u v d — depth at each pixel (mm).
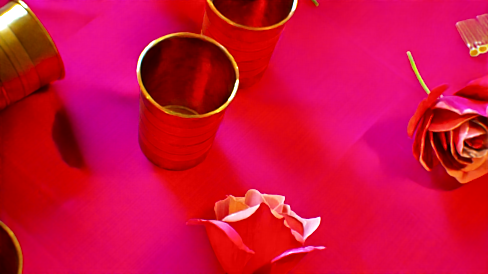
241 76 738
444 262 706
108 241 662
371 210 719
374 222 714
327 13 824
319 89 775
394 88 791
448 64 818
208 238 679
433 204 733
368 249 699
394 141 760
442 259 707
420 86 798
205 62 678
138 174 697
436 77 807
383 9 840
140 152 708
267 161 726
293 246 622
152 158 698
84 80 734
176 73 696
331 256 690
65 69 736
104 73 742
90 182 686
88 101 724
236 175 713
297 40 800
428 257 706
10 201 665
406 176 743
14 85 662
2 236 559
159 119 637
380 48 813
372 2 842
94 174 690
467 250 716
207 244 676
